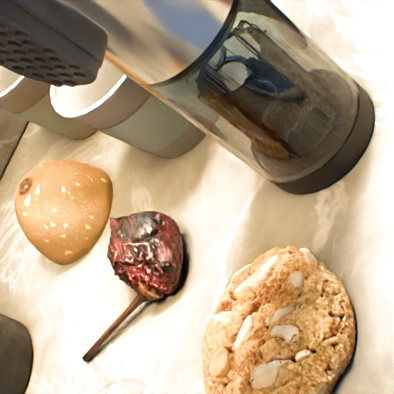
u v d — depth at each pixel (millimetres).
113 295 373
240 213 342
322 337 275
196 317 332
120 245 352
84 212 394
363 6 347
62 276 406
